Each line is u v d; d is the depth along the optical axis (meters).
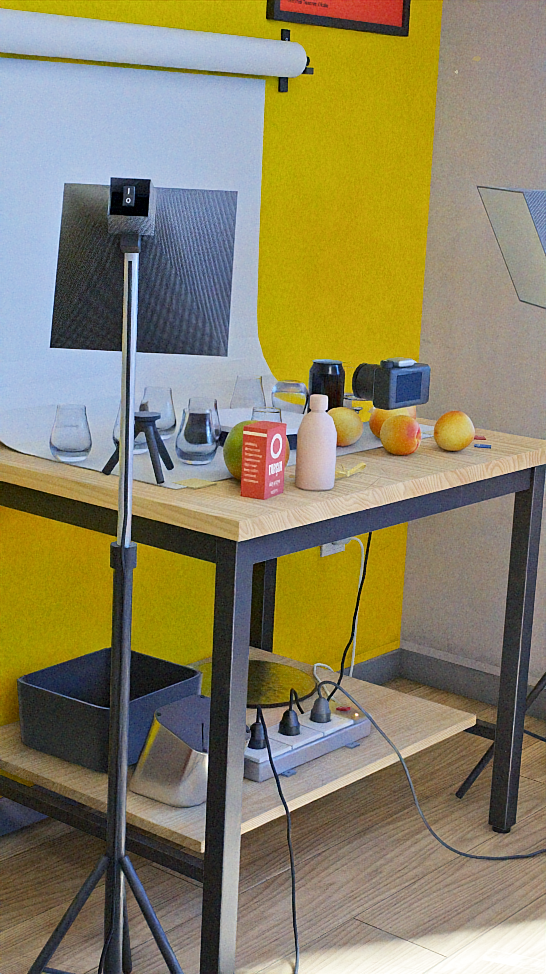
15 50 2.568
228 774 2.327
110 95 2.813
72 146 2.764
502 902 2.766
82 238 2.107
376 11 3.363
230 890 2.381
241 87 3.074
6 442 2.611
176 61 2.844
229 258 2.188
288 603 3.508
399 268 3.613
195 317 2.112
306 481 2.414
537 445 2.868
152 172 2.926
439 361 3.702
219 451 2.665
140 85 2.865
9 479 2.504
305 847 2.941
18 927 2.601
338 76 3.323
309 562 3.542
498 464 2.732
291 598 3.514
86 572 2.998
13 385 2.721
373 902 2.744
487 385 3.630
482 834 3.033
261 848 2.929
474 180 3.576
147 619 3.156
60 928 2.179
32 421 2.700
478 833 3.036
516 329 3.562
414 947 2.598
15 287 2.716
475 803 3.172
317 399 2.400
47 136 2.716
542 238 2.834
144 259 2.038
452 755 3.413
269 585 3.336
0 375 2.704
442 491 2.660
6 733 2.826
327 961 2.541
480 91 3.535
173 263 2.049
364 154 3.439
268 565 3.321
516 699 2.973
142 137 2.891
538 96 3.447
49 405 2.755
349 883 2.809
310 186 3.315
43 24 2.583
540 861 2.931
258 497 2.347
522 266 2.992
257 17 3.098
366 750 2.829
